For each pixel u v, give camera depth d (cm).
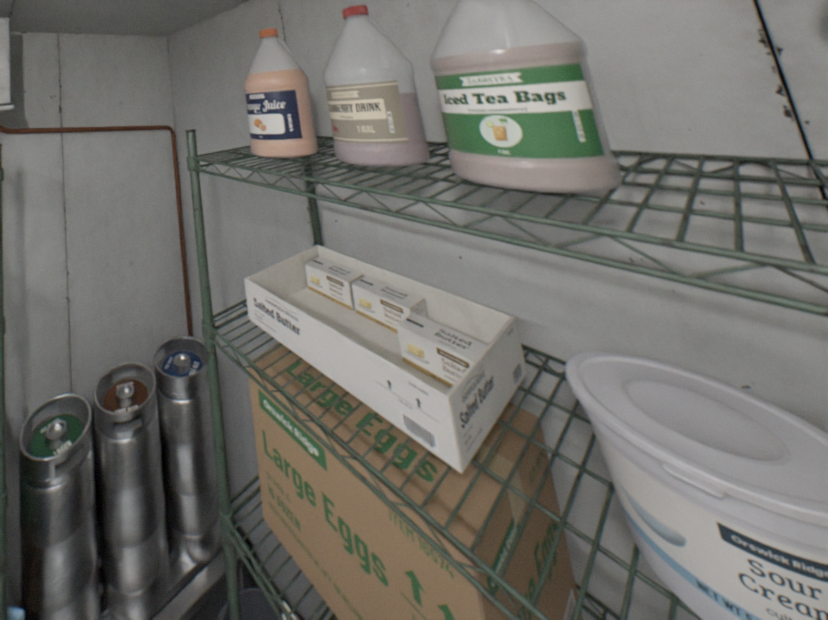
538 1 64.0
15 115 142.0
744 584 28.8
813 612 26.9
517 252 66.5
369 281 77.7
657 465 32.1
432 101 78.8
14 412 125.0
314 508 60.8
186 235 169.5
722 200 48.3
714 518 29.7
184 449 123.3
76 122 154.3
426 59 79.8
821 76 42.7
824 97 42.5
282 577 117.0
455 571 43.3
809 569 27.0
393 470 52.1
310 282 86.8
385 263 87.8
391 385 51.5
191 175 83.1
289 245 114.4
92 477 109.9
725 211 48.1
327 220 102.1
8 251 132.6
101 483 114.4
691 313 50.4
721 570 29.7
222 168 145.1
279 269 84.8
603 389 38.3
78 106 156.0
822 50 42.6
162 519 116.0
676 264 51.5
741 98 47.1
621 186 55.8
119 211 157.4
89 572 102.5
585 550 59.1
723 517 29.4
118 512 110.0
